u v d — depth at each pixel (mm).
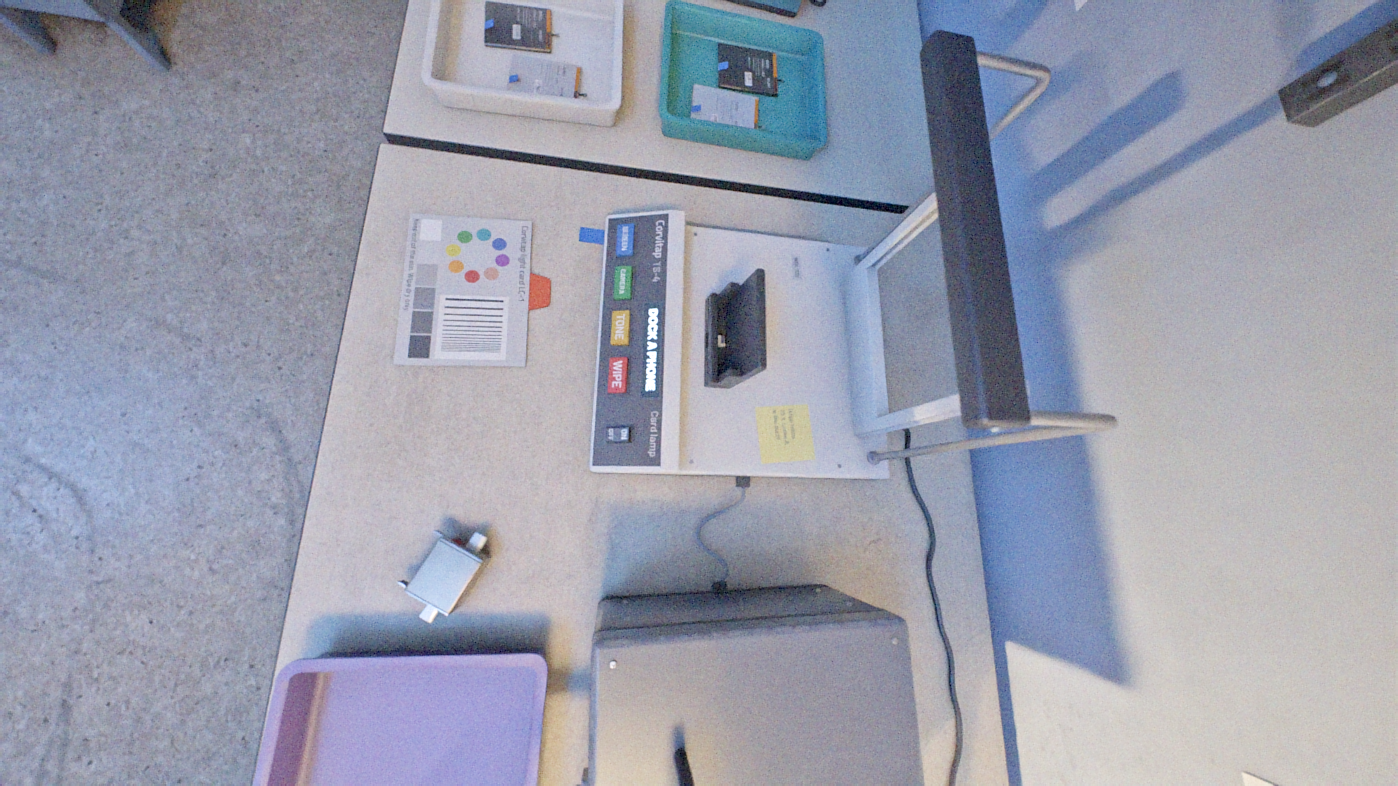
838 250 530
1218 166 339
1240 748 311
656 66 576
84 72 1307
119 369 1166
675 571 449
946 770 454
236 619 1098
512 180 507
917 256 586
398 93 505
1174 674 349
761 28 581
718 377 449
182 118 1328
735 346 445
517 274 482
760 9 628
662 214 475
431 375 447
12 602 1031
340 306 1295
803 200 595
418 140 504
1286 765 289
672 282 458
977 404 225
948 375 555
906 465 514
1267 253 311
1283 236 303
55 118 1266
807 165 585
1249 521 312
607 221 485
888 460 485
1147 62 390
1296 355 295
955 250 245
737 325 445
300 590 390
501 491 436
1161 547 362
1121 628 387
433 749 380
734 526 469
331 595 393
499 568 421
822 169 588
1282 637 294
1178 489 353
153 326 1200
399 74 510
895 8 677
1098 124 429
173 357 1193
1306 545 286
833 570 477
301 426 1212
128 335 1185
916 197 606
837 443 477
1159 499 365
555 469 449
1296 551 290
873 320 465
